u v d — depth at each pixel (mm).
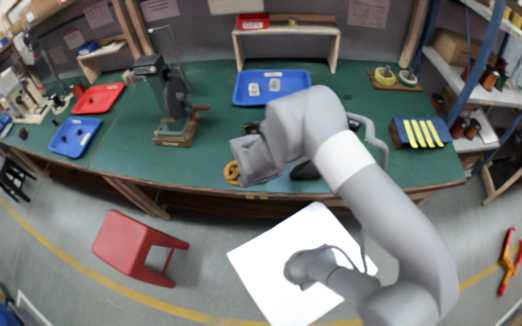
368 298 121
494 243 576
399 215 104
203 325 786
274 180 617
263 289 440
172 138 726
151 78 581
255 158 349
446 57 688
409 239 92
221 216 1275
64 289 832
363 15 835
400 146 605
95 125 886
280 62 1045
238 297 906
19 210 1279
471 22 633
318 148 178
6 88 884
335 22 896
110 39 1063
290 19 841
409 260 89
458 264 658
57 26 1021
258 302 415
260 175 383
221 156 700
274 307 399
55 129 925
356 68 952
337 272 231
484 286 396
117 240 769
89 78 1164
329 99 202
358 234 1056
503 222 629
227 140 744
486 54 380
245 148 429
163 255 1106
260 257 505
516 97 458
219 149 721
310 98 204
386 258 902
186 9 946
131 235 789
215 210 1185
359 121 189
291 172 604
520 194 649
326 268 271
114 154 754
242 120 801
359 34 913
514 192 712
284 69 999
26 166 1714
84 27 1036
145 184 670
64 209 1334
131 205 1367
